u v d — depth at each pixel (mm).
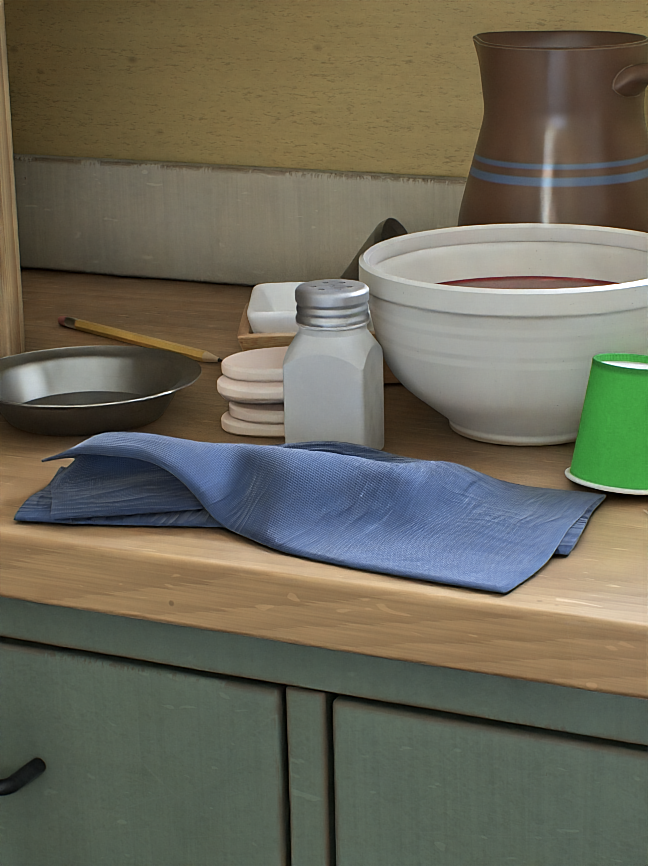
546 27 1431
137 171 1578
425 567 960
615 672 902
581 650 906
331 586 953
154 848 1090
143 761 1078
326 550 987
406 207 1490
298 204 1526
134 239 1595
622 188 1278
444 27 1463
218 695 1046
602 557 976
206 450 1042
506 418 1126
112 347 1289
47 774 1108
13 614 1089
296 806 1043
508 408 1115
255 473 1033
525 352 1090
